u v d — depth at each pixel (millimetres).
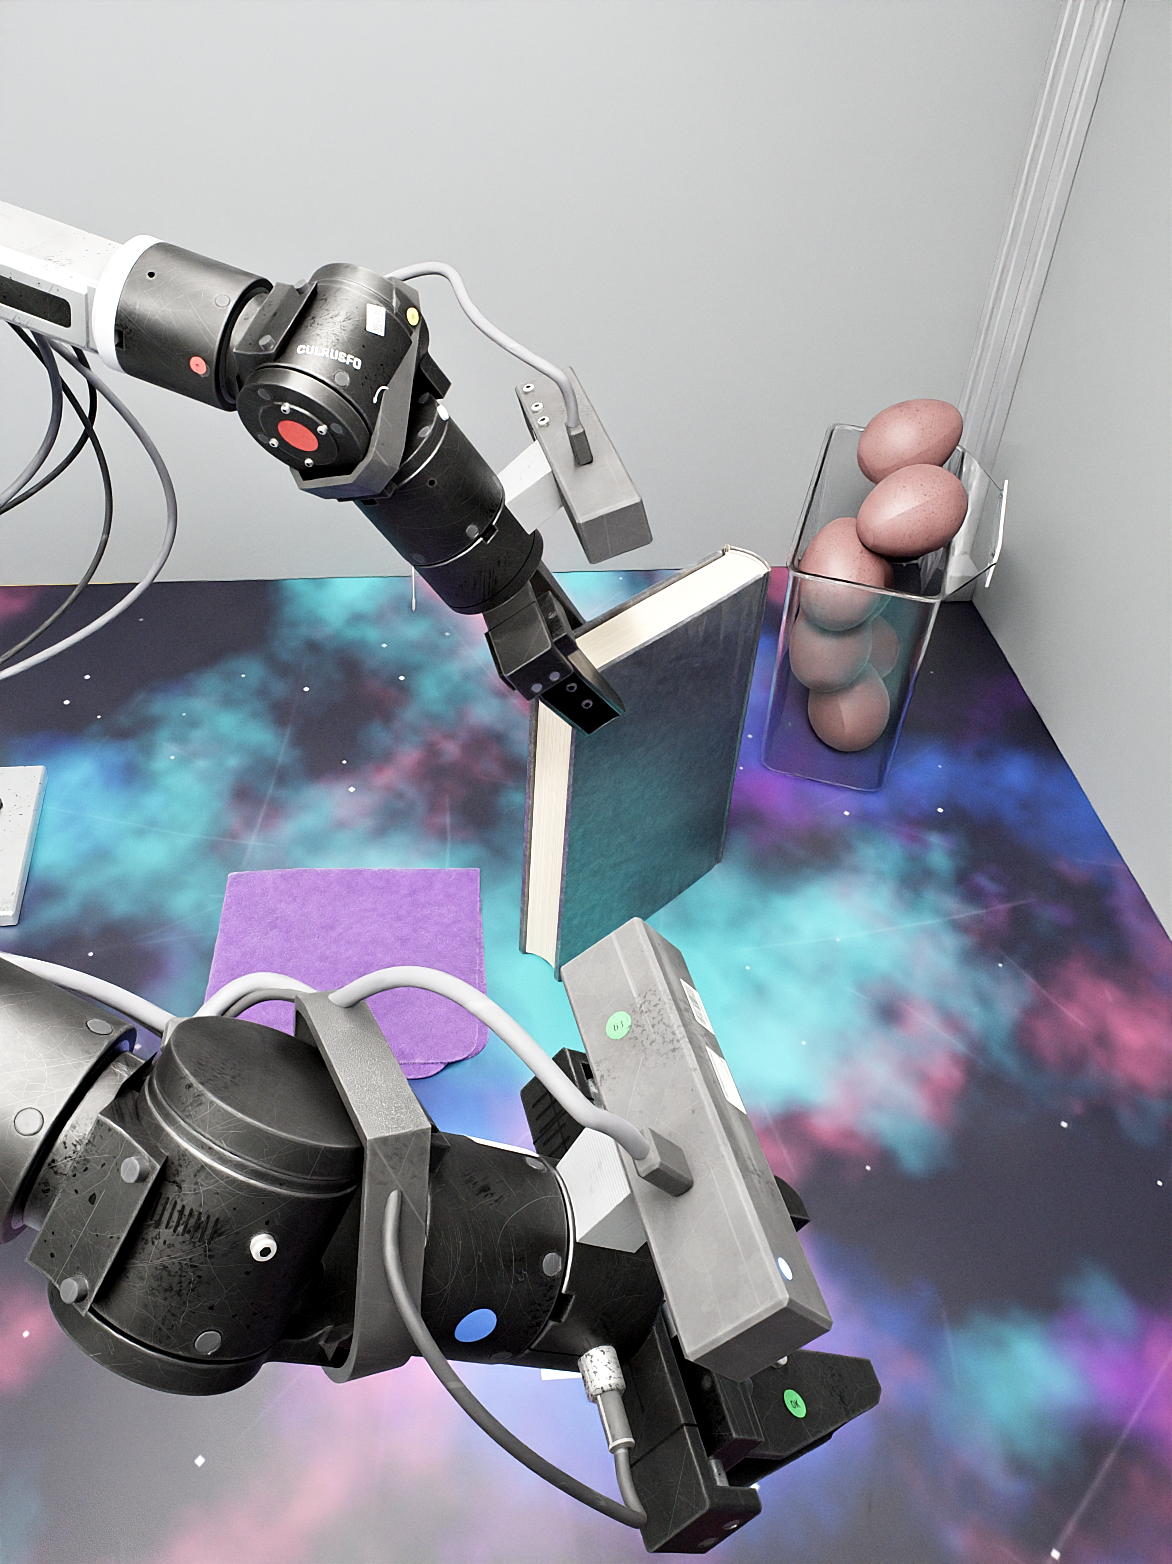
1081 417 1034
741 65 976
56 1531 639
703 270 1067
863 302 1102
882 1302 743
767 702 1111
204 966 882
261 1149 326
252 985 387
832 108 1003
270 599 1173
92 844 954
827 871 977
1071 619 1061
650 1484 389
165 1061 340
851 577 958
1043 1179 805
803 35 969
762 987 896
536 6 935
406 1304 338
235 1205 327
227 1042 357
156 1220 329
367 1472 665
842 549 963
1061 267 1054
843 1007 888
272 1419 680
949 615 1215
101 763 1013
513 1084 831
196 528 1153
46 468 1102
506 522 664
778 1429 410
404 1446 675
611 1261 397
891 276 1091
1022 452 1128
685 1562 645
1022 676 1145
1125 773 995
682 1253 356
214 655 1113
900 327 1120
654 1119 381
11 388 1056
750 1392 406
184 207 988
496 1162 391
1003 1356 726
